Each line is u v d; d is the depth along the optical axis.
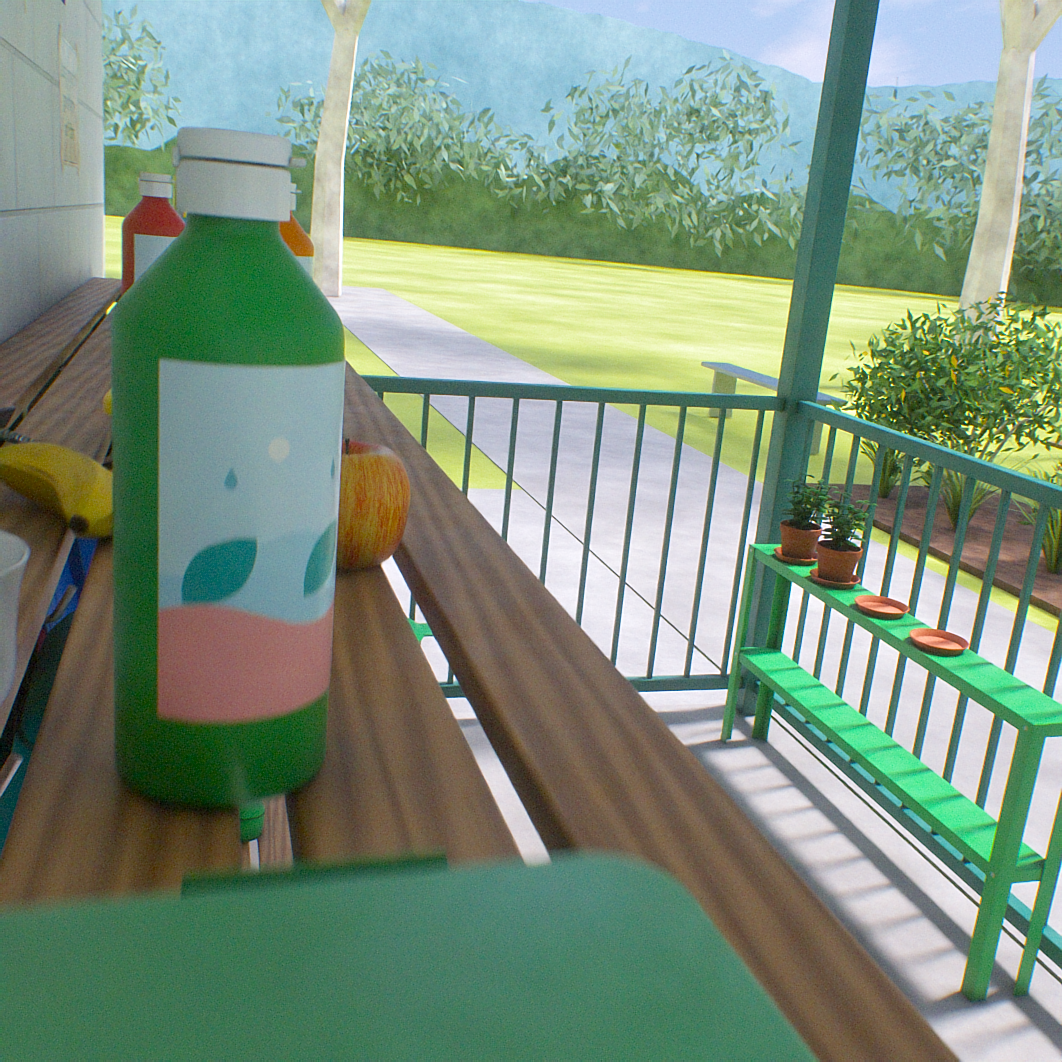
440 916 0.222
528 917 0.224
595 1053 0.189
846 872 2.724
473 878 0.236
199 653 0.347
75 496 0.617
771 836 2.858
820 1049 0.283
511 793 2.951
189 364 0.324
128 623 0.355
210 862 0.338
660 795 0.404
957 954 2.440
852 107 3.113
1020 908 2.421
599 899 0.232
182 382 0.325
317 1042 0.185
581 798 0.397
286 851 2.143
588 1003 0.201
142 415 0.333
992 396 6.204
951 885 2.710
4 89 1.360
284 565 0.350
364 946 0.211
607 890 0.236
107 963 0.199
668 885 0.240
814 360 3.298
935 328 6.509
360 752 0.416
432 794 0.390
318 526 0.358
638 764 0.427
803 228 3.251
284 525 0.346
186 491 0.334
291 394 0.336
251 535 0.341
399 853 0.352
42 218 1.698
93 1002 0.190
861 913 2.559
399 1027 0.190
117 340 0.336
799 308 3.267
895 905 2.604
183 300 0.325
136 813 0.361
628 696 0.489
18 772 0.876
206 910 0.217
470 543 0.698
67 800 0.365
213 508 0.335
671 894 0.237
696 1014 0.201
